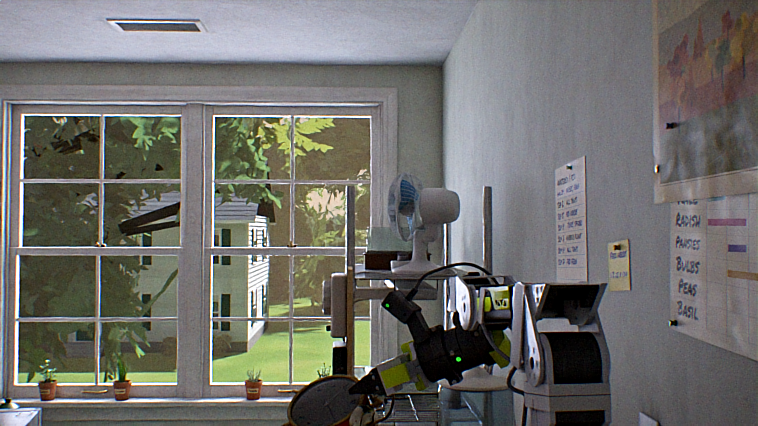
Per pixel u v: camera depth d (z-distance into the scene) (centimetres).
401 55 357.0
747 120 87.5
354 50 347.3
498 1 236.1
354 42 332.6
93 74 373.7
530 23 194.2
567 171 160.5
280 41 331.1
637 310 121.7
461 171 312.8
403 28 309.6
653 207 115.5
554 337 78.6
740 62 89.0
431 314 375.3
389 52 351.1
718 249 94.8
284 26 306.9
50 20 298.7
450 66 347.7
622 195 128.6
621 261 128.5
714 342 95.8
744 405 88.8
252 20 298.2
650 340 116.5
